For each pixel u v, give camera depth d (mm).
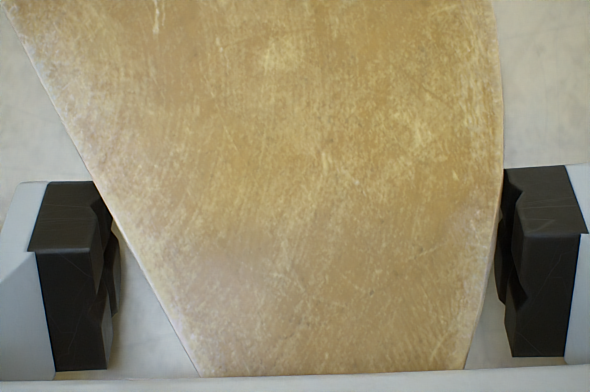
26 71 163
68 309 137
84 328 138
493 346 162
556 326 138
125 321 159
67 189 142
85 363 141
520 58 167
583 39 168
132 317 159
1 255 131
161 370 159
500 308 162
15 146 161
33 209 139
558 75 167
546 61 167
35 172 161
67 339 139
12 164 161
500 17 168
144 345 159
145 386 100
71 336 139
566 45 168
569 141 166
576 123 166
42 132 162
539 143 166
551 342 140
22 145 161
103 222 143
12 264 129
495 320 162
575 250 132
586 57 168
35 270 133
